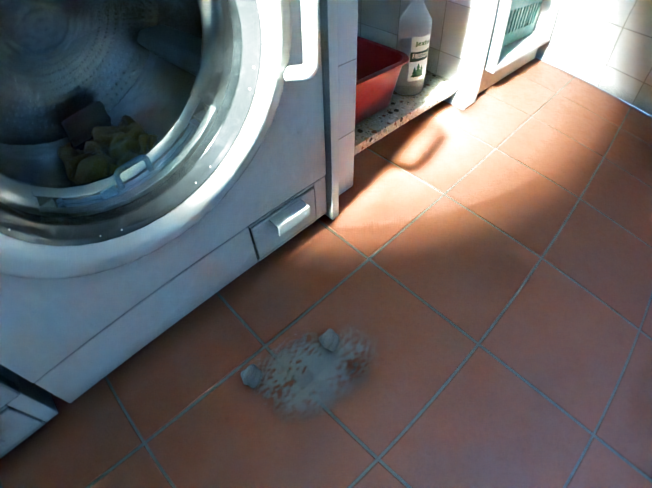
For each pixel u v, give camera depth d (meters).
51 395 0.541
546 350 0.582
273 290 0.675
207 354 0.599
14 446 0.464
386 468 0.485
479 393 0.546
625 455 0.456
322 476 0.480
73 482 0.454
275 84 0.423
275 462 0.493
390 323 0.629
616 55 1.067
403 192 0.824
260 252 0.676
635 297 0.633
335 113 0.589
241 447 0.506
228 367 0.585
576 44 1.159
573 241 0.728
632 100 1.111
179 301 0.593
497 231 0.749
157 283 0.532
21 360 0.405
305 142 0.595
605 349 0.572
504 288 0.663
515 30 1.082
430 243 0.733
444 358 0.586
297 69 0.408
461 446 0.497
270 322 0.635
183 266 0.554
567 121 1.021
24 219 0.308
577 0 1.055
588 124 1.018
